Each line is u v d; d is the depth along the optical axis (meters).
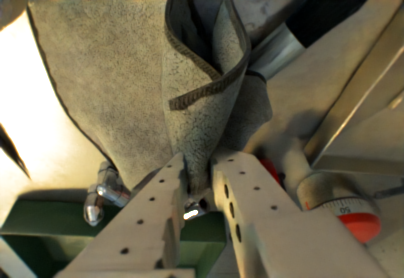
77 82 0.173
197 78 0.109
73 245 0.370
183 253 0.403
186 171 0.110
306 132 0.221
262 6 0.146
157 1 0.132
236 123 0.130
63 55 0.158
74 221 0.274
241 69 0.089
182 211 0.089
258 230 0.051
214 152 0.104
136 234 0.066
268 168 0.207
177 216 0.086
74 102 0.186
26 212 0.272
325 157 0.235
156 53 0.154
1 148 0.213
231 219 0.085
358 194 0.237
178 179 0.088
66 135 0.215
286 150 0.237
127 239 0.064
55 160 0.238
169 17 0.107
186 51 0.102
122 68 0.160
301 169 0.259
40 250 0.355
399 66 0.174
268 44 0.144
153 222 0.069
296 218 0.053
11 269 0.442
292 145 0.232
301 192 0.268
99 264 0.058
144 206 0.076
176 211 0.084
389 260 0.405
